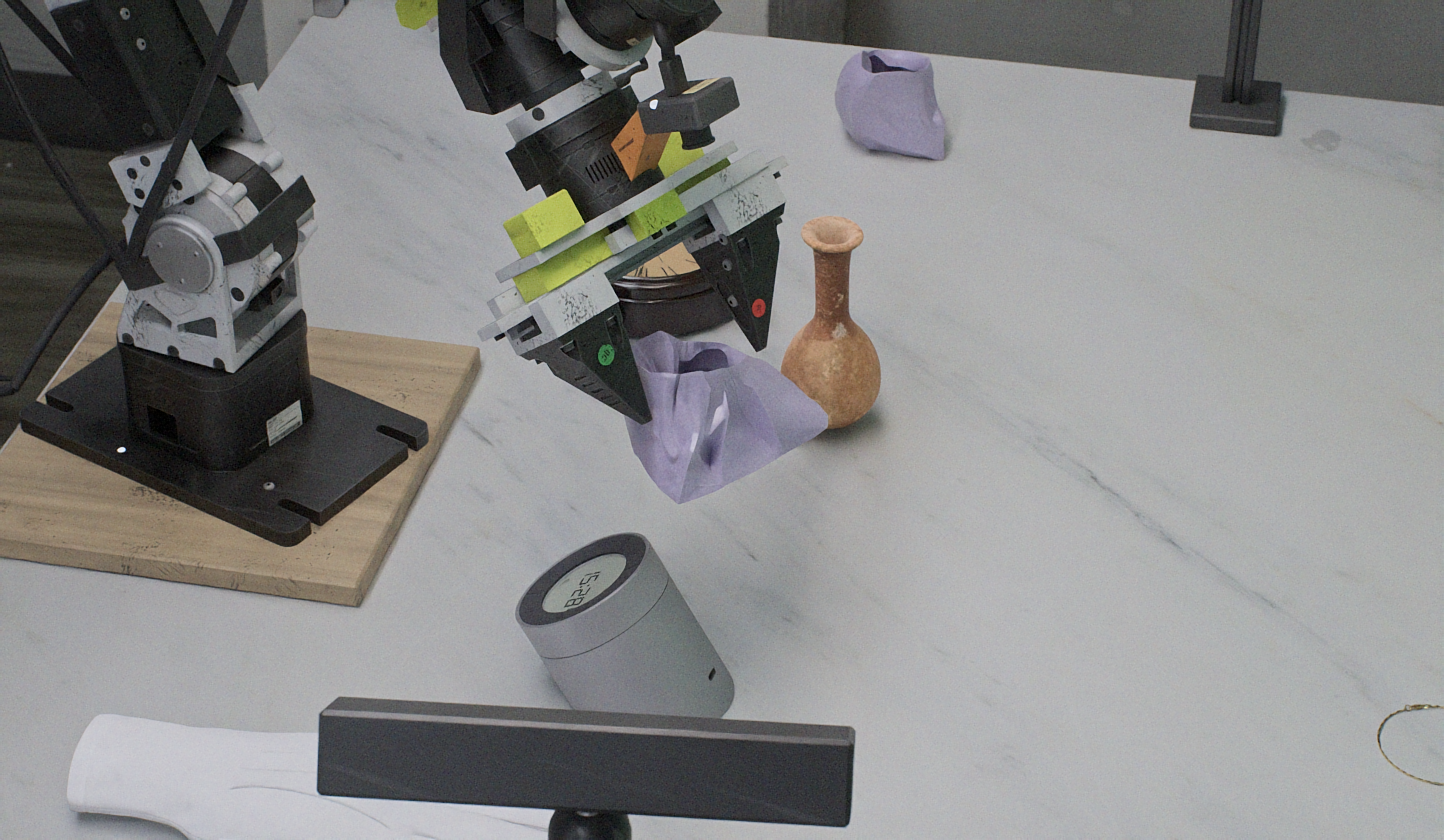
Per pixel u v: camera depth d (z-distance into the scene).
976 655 1.563
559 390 1.767
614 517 1.663
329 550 1.611
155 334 1.626
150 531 1.625
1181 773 1.486
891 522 1.659
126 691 1.538
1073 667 1.555
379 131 2.026
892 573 1.621
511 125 1.450
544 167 1.438
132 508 1.643
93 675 1.549
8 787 1.477
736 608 1.595
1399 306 1.844
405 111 2.050
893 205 1.945
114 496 1.652
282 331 1.655
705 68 2.102
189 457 1.660
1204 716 1.522
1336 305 1.845
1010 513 1.666
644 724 0.925
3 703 1.530
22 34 3.515
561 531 1.652
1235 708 1.528
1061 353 1.800
